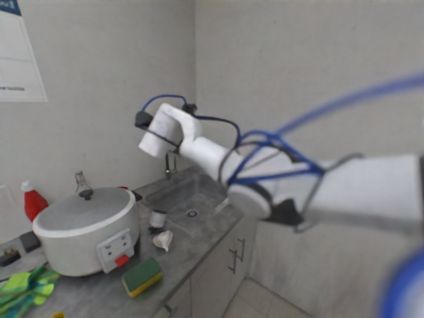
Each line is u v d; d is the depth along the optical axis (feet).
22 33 1.800
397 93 2.214
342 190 0.656
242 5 2.982
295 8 2.574
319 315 3.824
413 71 2.088
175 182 3.638
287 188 0.830
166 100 3.454
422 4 1.918
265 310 4.018
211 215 2.596
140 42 2.791
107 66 2.494
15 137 1.931
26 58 1.860
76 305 1.439
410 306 0.242
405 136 2.280
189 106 1.635
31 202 1.958
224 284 3.154
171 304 1.863
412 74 2.099
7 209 2.008
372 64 2.272
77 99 2.301
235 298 4.250
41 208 2.034
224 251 2.777
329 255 3.317
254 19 2.935
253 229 3.932
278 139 0.741
